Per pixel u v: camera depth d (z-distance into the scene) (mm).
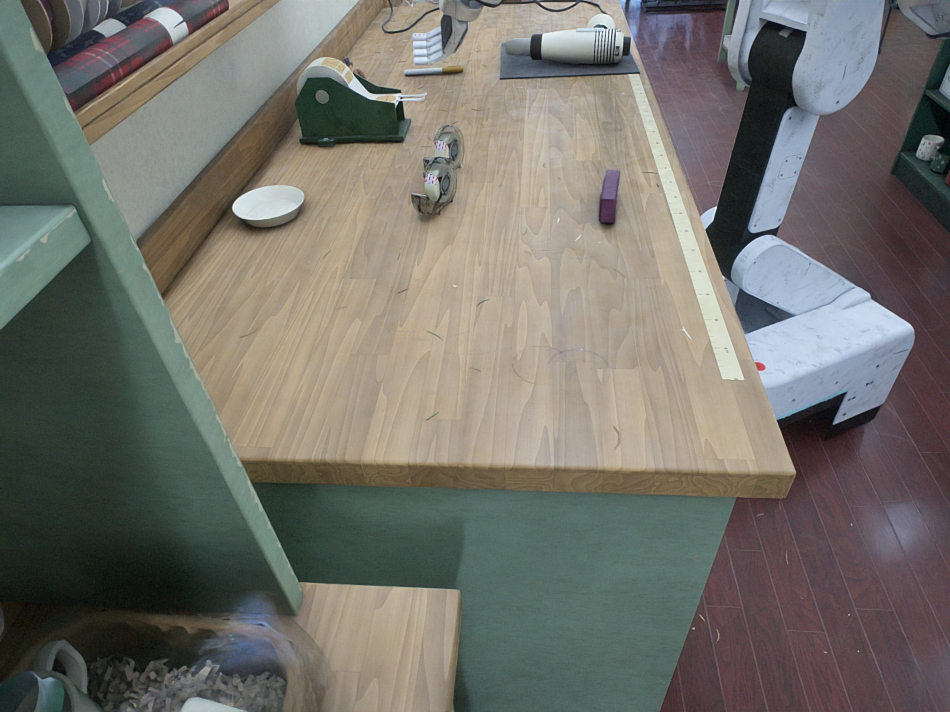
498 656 904
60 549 499
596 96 1290
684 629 808
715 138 3233
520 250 863
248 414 652
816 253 2397
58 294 322
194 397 379
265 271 857
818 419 1774
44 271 268
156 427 388
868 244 2424
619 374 668
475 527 690
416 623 536
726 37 3969
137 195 807
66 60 558
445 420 631
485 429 619
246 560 488
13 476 436
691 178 2915
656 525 662
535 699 999
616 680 928
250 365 711
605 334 718
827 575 1424
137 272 324
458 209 960
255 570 497
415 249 879
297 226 947
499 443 605
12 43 246
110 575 522
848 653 1295
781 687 1253
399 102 1193
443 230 915
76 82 539
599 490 597
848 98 1154
